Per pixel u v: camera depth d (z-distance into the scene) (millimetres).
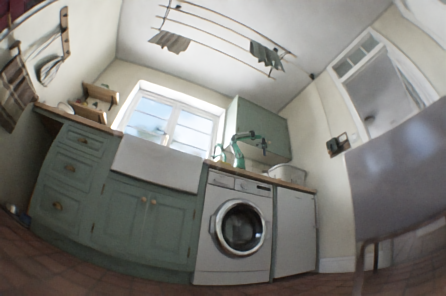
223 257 979
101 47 1472
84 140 884
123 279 611
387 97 1927
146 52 1978
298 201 1459
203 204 1104
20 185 666
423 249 441
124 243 764
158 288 646
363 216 483
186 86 2343
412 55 649
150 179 972
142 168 978
